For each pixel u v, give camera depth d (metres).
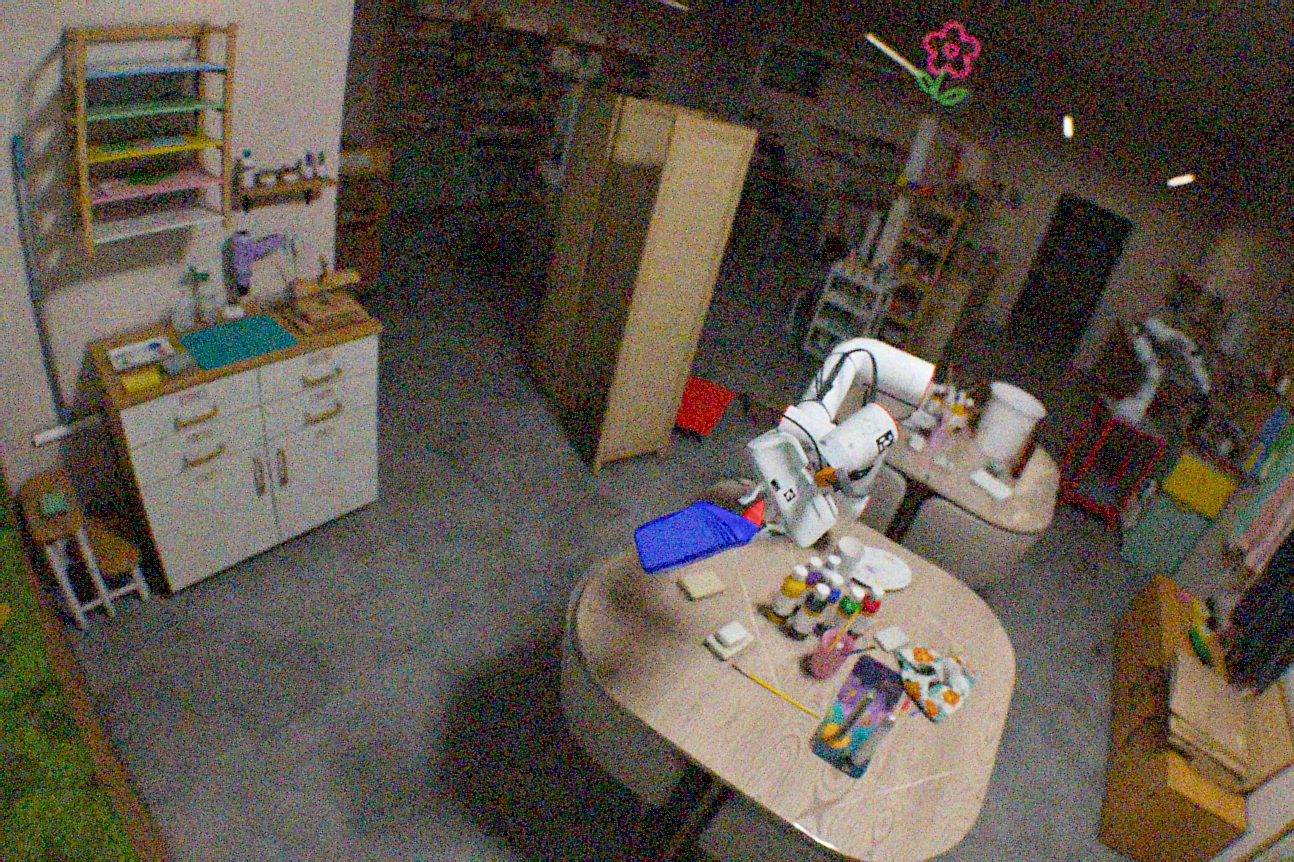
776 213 9.044
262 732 1.611
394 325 3.970
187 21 1.378
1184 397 3.690
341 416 2.157
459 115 6.111
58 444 1.626
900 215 4.482
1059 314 10.279
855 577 1.693
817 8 7.822
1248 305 3.831
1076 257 9.580
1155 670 2.192
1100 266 9.599
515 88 6.563
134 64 1.296
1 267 1.254
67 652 1.401
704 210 2.594
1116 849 1.751
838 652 1.323
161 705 1.550
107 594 1.675
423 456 2.931
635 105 2.643
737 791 1.113
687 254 2.680
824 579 1.511
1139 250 6.437
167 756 1.428
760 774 1.142
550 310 3.458
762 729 1.236
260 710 1.668
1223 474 3.022
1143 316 6.643
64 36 1.108
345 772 1.597
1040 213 7.079
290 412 1.962
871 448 0.991
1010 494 2.318
